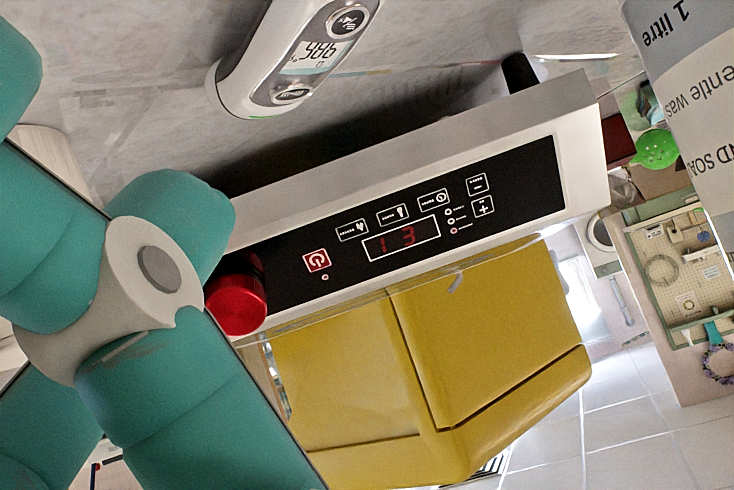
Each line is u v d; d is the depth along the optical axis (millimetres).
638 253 5125
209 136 365
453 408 1536
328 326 1750
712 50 248
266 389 2464
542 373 1876
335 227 404
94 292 58
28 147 270
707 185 274
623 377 6805
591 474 4322
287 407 9837
